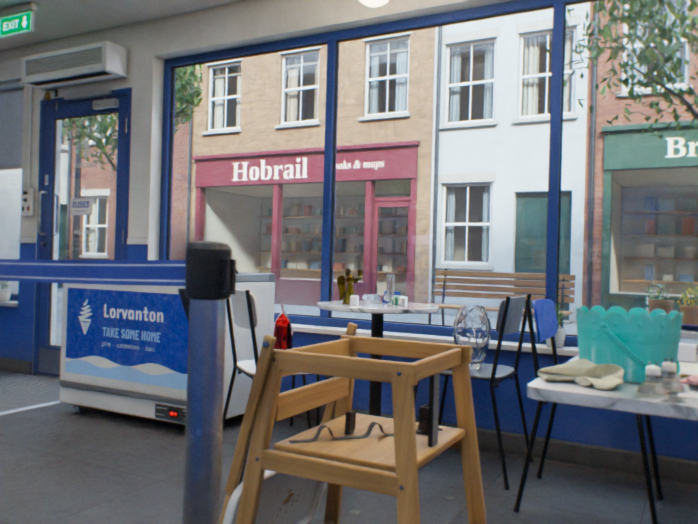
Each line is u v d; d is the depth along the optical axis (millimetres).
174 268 1199
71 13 4510
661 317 1165
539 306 2730
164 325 3510
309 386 1634
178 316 3463
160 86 4637
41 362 5093
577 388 1103
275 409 1493
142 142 4611
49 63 5059
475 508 1680
